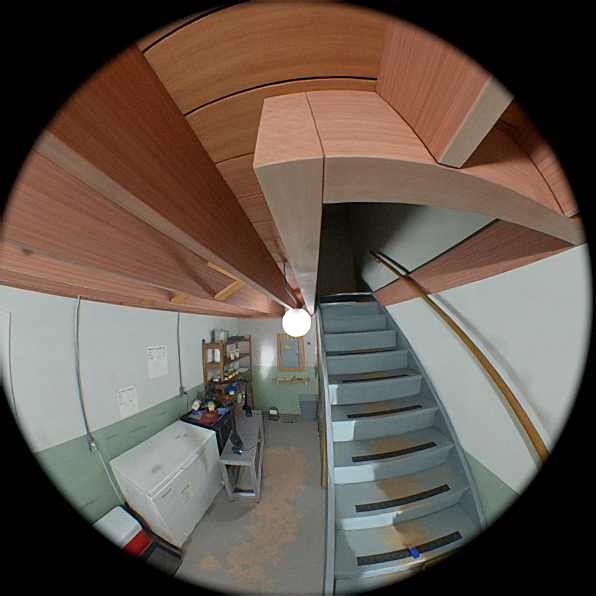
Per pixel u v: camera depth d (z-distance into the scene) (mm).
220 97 156
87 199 226
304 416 2757
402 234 1367
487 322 531
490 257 472
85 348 690
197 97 145
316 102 148
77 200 197
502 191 97
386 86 112
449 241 782
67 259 205
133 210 156
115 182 104
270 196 181
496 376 391
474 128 52
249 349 3277
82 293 582
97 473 395
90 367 700
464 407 595
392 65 76
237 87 144
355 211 2757
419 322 1209
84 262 254
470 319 656
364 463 653
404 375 1127
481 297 574
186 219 240
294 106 152
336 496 559
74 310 634
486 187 106
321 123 136
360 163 129
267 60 104
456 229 699
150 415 1150
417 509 351
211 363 2280
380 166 129
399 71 75
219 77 120
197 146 234
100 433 593
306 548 490
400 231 1394
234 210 431
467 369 641
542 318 227
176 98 133
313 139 131
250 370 3185
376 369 1356
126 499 435
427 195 155
